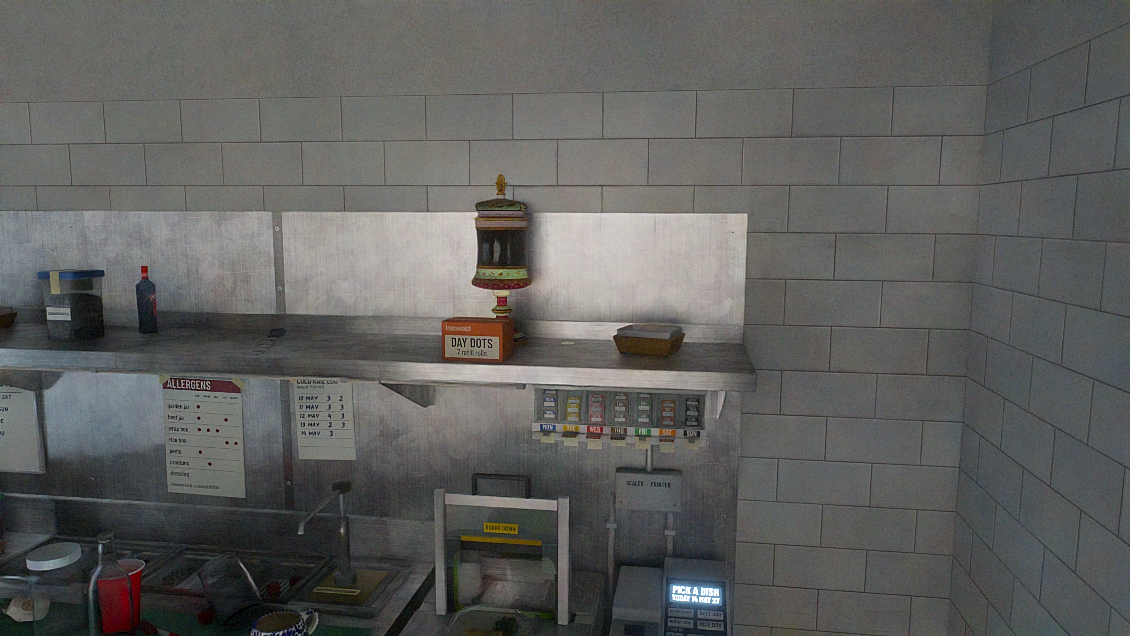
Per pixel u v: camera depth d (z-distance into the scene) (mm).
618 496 1723
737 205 1644
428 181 1735
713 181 1645
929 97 1562
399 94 1719
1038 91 1317
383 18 1702
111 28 1797
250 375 1543
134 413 1914
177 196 1828
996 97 1496
